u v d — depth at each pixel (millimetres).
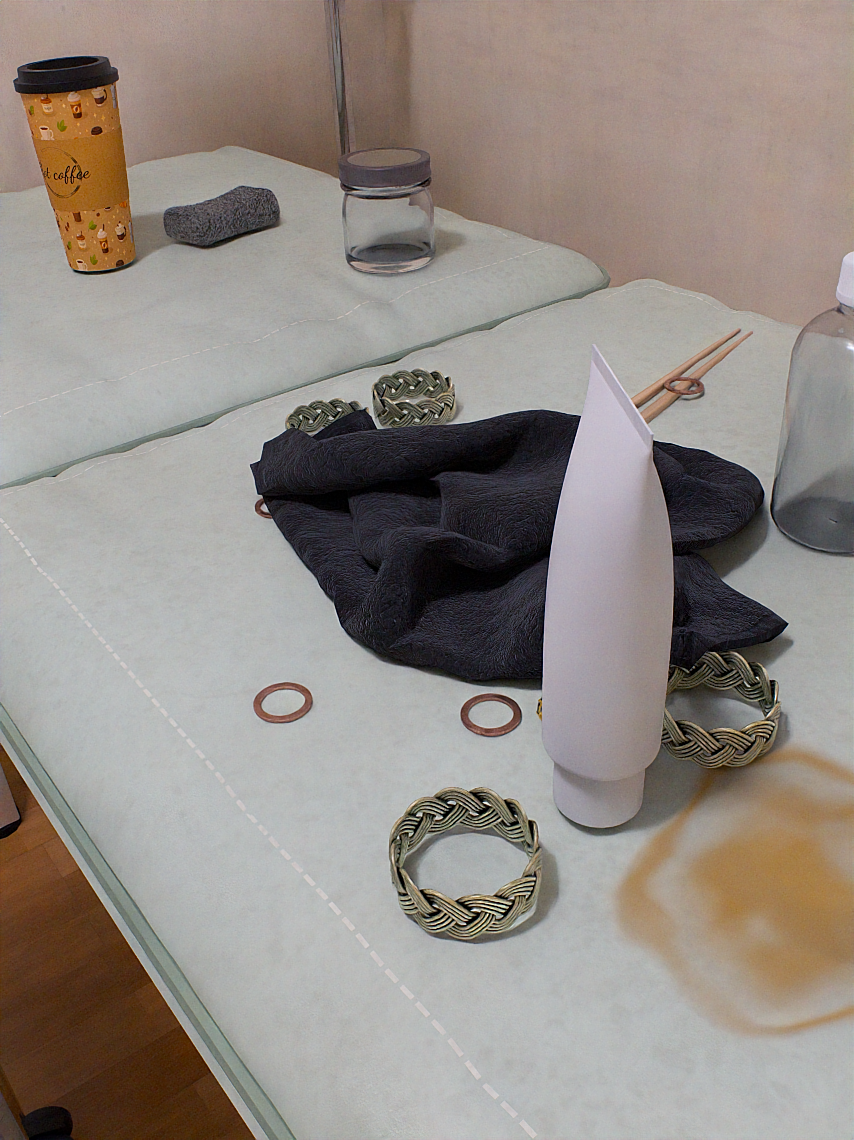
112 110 870
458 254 925
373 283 875
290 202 1087
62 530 571
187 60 1590
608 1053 311
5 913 1213
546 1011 326
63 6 1456
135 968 1146
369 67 1773
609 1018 321
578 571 321
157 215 1083
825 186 1227
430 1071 313
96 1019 1096
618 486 298
